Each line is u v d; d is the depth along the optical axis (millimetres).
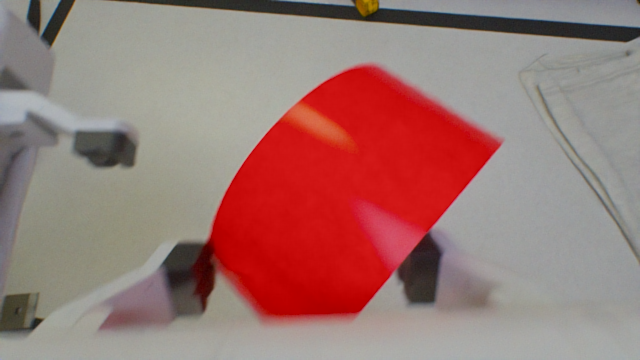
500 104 417
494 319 56
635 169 366
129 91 471
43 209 423
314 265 84
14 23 134
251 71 465
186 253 96
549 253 356
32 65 144
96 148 125
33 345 54
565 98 392
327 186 85
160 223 404
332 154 87
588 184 376
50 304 383
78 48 505
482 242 365
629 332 51
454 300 89
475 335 52
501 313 57
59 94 480
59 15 531
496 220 372
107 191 423
